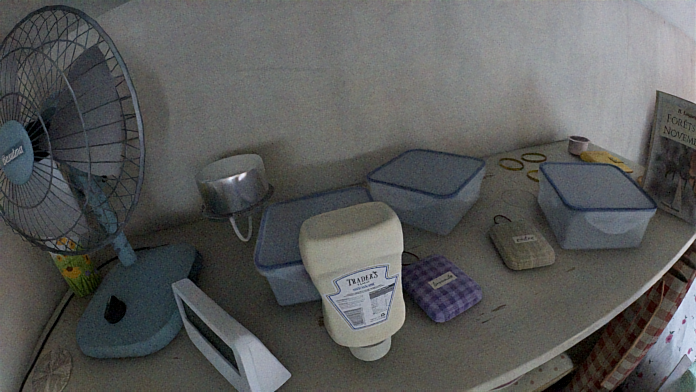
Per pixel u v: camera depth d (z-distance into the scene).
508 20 0.494
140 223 0.537
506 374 0.208
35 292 0.308
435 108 0.557
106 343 0.252
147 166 0.491
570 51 0.547
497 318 0.261
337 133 0.543
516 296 0.279
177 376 0.246
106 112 0.208
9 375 0.168
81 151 0.209
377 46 0.483
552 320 0.240
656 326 0.303
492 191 0.481
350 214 0.204
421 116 0.559
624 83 0.618
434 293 0.281
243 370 0.198
